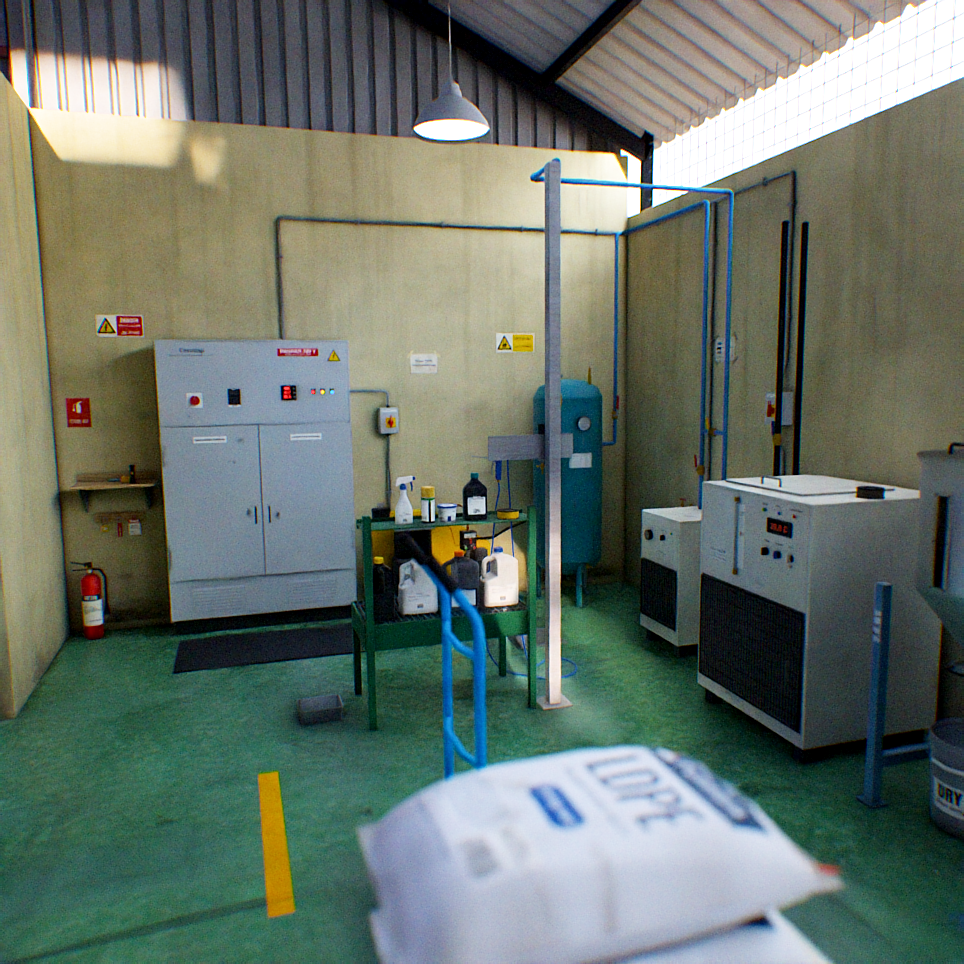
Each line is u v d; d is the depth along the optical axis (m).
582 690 4.226
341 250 5.529
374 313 5.647
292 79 5.417
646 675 4.429
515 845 1.175
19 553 4.176
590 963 1.161
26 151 4.786
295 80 5.423
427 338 5.781
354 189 5.506
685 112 5.454
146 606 5.427
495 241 5.845
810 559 3.244
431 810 1.290
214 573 5.222
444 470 5.936
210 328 5.338
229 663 4.673
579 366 6.158
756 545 3.578
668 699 4.094
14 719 3.945
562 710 3.974
